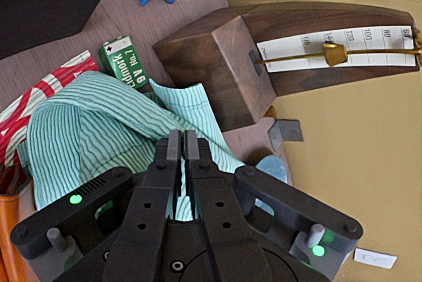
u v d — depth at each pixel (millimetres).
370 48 123
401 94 189
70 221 64
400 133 215
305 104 301
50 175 117
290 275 51
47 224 58
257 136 322
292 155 383
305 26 147
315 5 141
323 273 56
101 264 50
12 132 121
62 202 68
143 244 52
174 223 70
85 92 109
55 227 58
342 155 307
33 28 94
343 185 340
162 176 89
